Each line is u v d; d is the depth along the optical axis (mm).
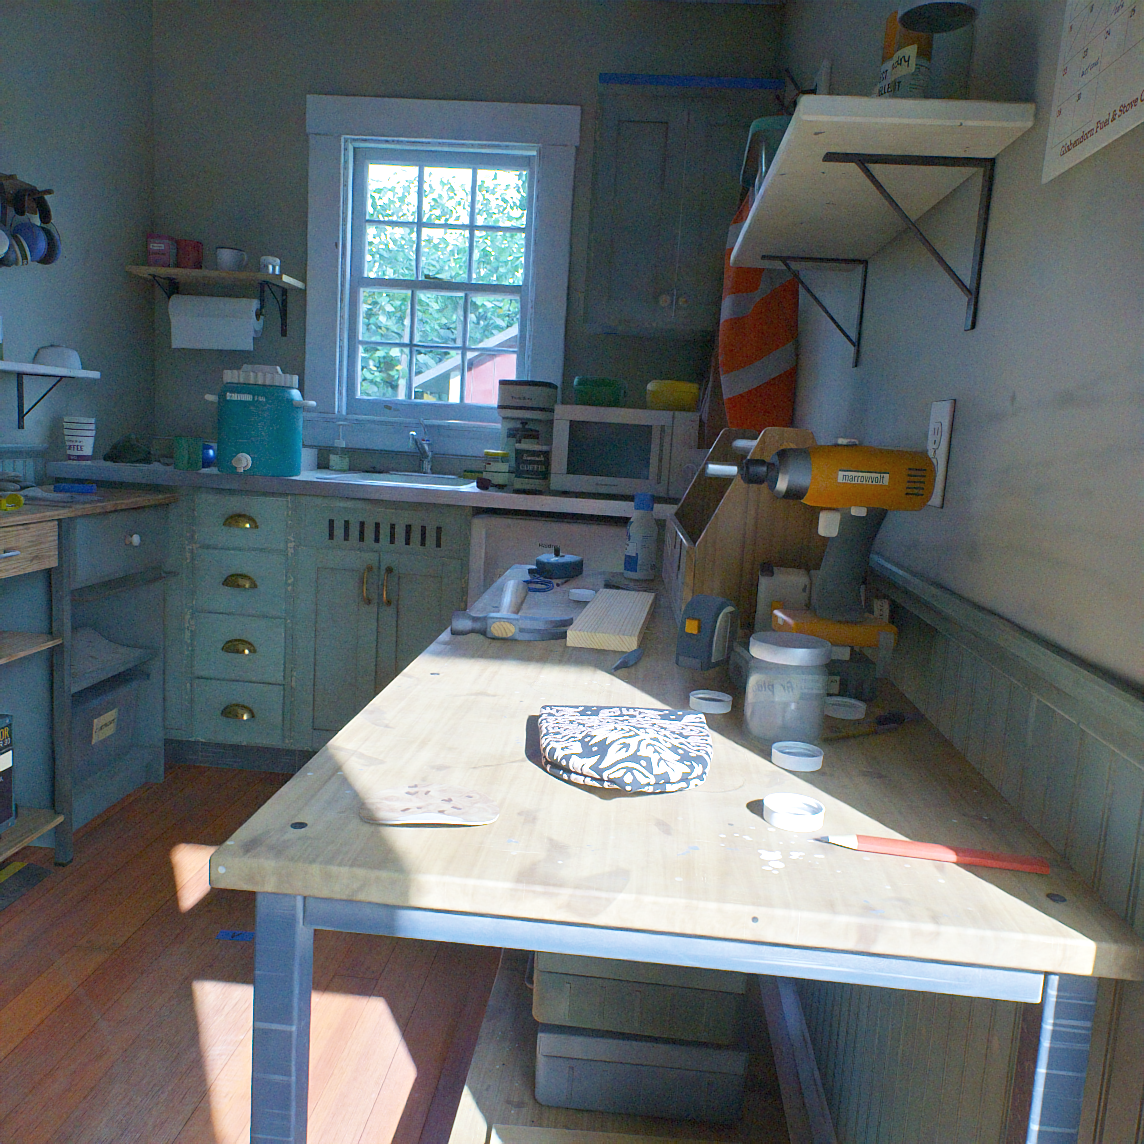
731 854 597
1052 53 833
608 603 1326
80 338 2934
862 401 1478
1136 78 655
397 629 2816
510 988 1677
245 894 2227
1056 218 796
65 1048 1671
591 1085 1373
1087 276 730
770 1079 1484
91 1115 1520
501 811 640
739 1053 1352
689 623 1056
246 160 3254
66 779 2281
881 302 1401
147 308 3302
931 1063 945
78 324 2920
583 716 793
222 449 2770
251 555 2813
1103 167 718
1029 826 673
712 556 1229
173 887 2240
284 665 2858
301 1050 594
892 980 550
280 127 3230
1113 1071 608
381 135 3184
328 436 3342
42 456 2782
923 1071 967
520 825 620
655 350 3231
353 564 2792
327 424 3325
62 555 2201
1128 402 652
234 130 3244
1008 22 951
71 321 2884
